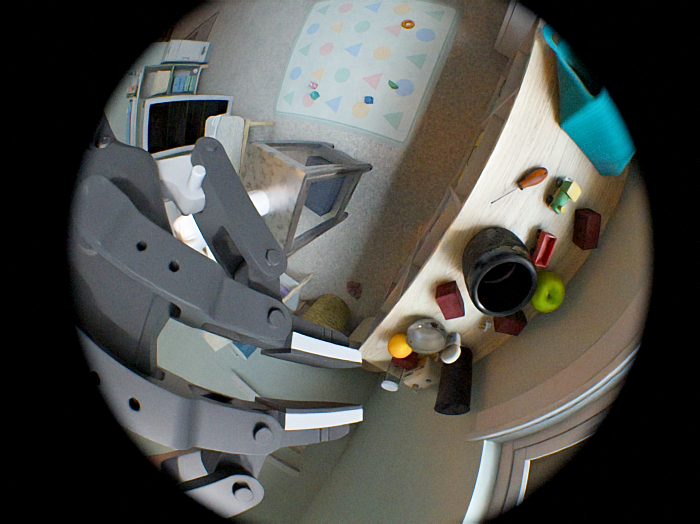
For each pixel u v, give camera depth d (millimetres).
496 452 205
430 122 742
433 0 305
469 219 343
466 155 697
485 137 446
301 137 1040
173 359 811
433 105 693
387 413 823
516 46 237
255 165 547
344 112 866
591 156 134
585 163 159
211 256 1005
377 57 641
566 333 224
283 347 50
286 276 1407
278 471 578
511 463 145
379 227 1116
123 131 580
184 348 932
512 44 242
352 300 1486
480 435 245
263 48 756
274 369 1193
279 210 588
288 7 499
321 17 541
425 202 941
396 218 1049
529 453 130
